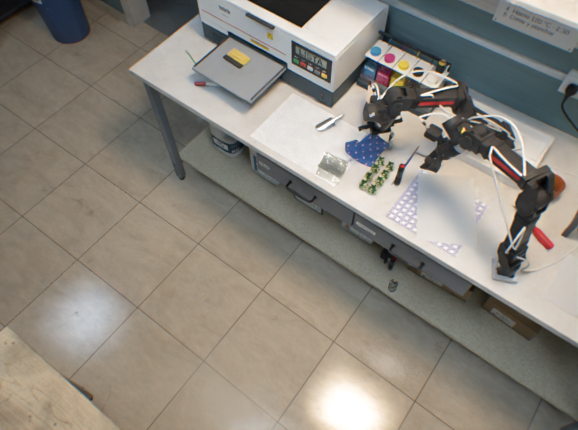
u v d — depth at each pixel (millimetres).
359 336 2557
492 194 1966
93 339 2563
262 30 2109
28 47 3632
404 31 2257
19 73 3504
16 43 3653
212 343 2545
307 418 2366
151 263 2772
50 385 1656
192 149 2943
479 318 2417
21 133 3238
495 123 1789
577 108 2012
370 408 2386
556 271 1801
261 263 2765
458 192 1967
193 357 2511
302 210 2727
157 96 2468
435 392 2421
